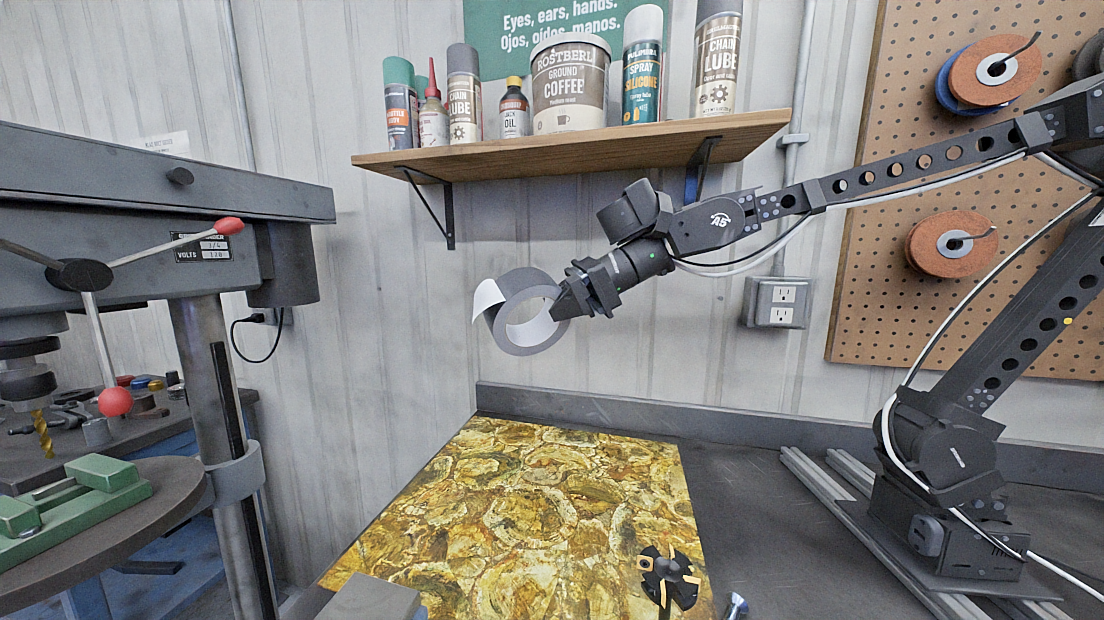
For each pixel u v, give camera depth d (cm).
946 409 38.6
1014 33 51.2
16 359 46.6
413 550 47.4
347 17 84.2
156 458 66.4
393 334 97.3
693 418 73.6
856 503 50.8
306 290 81.4
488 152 58.0
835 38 59.6
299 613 39.5
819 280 65.9
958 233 54.8
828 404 69.3
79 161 45.8
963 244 54.8
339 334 103.6
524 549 47.4
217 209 66.5
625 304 77.3
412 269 91.6
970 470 38.1
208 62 98.5
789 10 60.0
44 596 42.2
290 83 91.9
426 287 92.2
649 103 54.9
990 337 39.4
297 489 123.3
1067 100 32.7
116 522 50.6
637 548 47.4
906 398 42.9
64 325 49.2
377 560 45.9
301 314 106.8
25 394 46.8
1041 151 33.5
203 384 66.1
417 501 56.6
